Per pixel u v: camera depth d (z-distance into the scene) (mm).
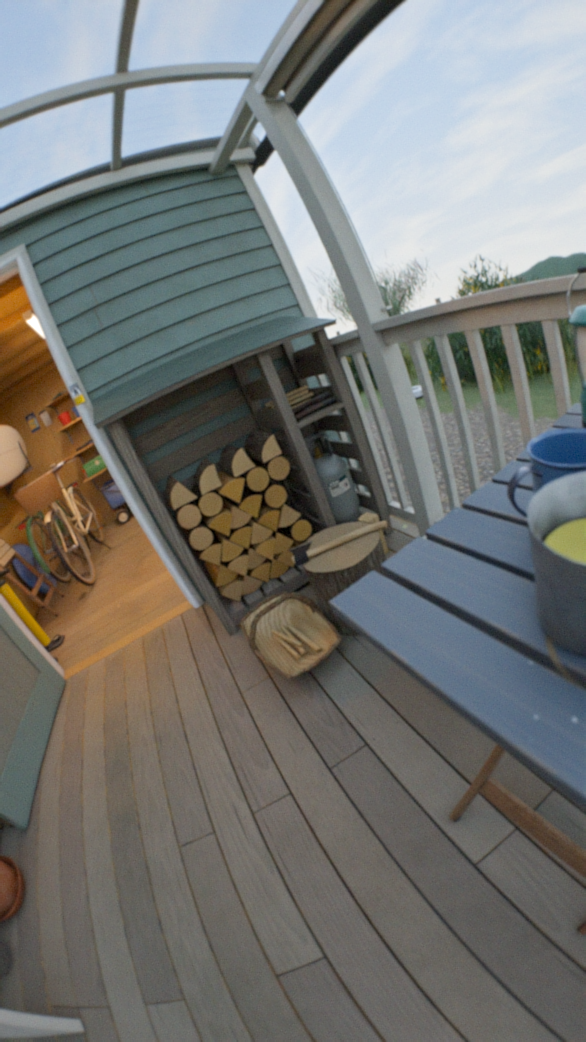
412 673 241
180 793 877
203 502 1378
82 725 1274
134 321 1359
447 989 215
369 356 1179
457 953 285
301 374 1640
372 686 1030
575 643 174
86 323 1274
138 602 2115
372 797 703
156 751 1056
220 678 1294
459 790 626
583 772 116
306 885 543
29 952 328
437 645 245
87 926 462
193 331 1472
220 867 631
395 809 652
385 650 268
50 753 1155
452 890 421
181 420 1541
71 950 375
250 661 1321
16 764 963
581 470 223
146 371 1446
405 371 1170
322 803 735
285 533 1741
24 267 1051
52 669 1542
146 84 519
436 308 808
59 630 2198
